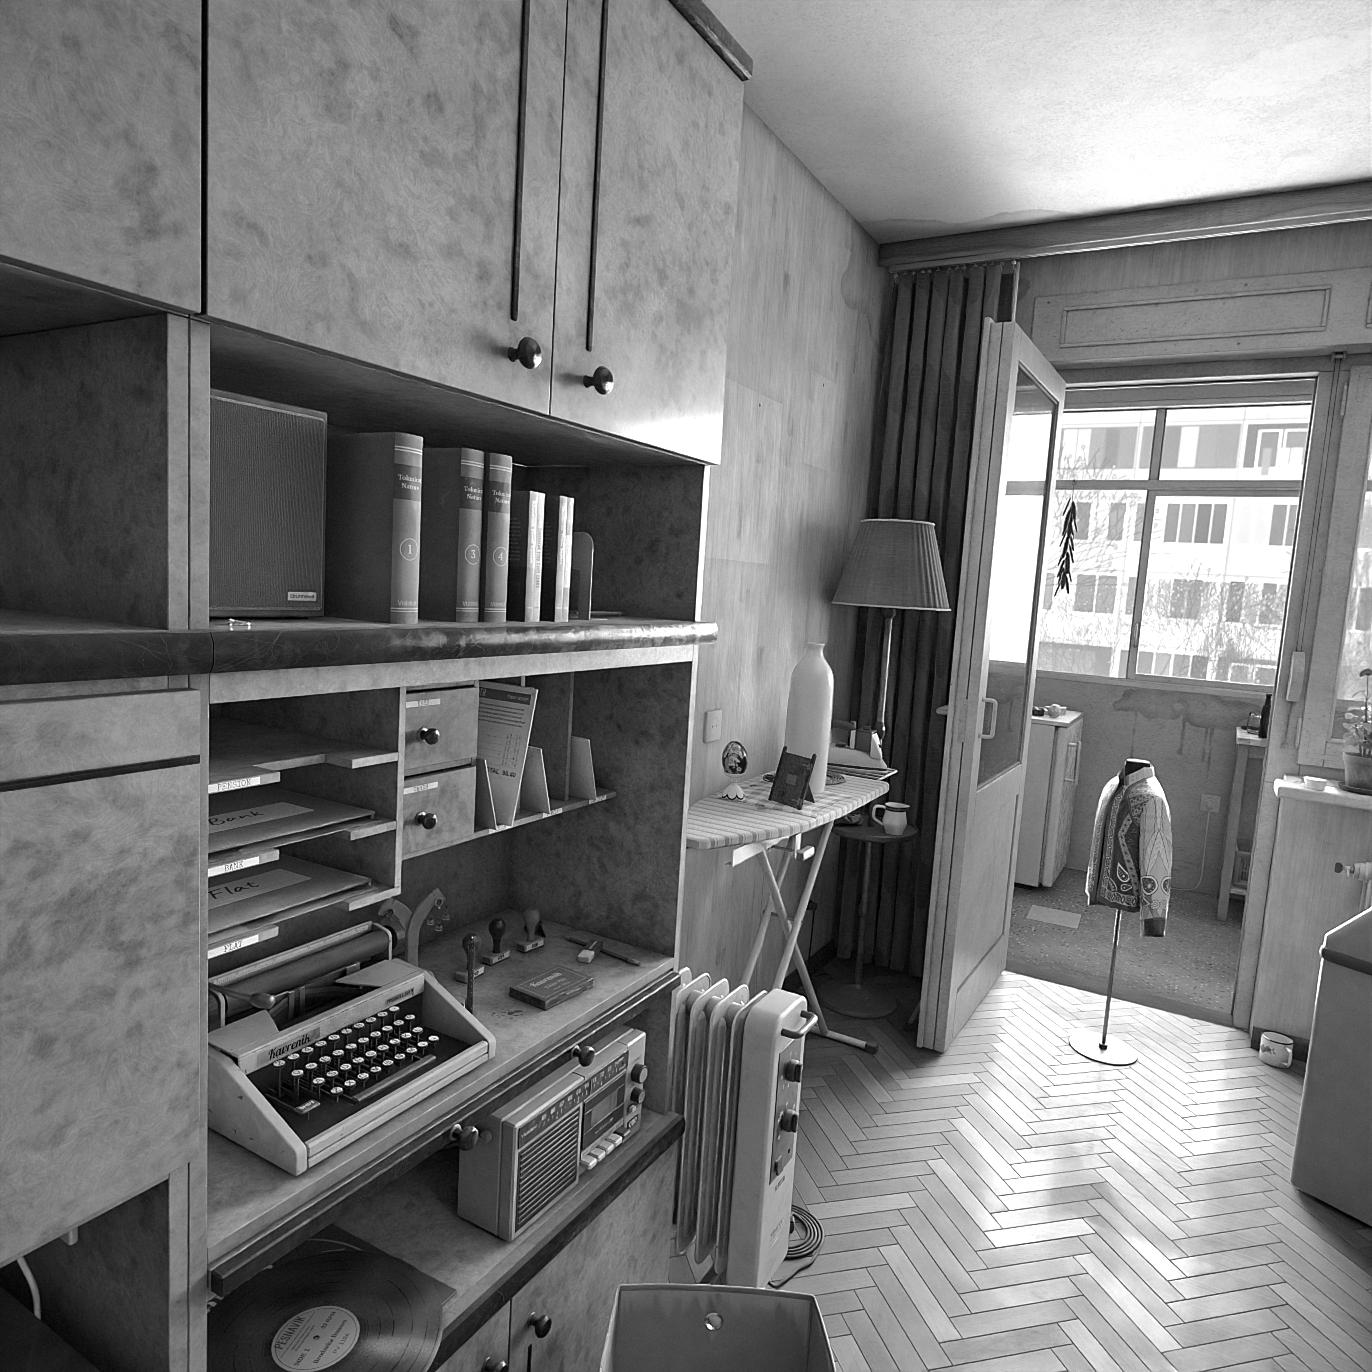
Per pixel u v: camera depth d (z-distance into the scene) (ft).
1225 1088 9.100
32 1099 2.338
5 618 2.615
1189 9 6.072
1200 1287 6.398
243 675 2.788
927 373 10.469
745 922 9.374
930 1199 7.152
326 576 3.571
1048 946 12.562
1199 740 15.278
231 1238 2.968
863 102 7.480
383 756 3.487
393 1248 4.261
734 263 7.728
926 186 8.947
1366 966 7.068
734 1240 5.720
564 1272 4.575
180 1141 2.704
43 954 2.323
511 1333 4.243
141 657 2.406
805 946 10.932
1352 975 7.163
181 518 2.572
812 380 9.344
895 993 10.792
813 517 9.746
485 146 3.310
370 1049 3.904
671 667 5.221
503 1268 4.181
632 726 5.379
